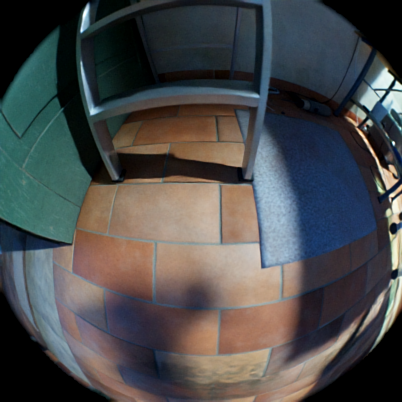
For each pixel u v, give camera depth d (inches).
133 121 19.56
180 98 7.97
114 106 7.78
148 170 15.21
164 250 11.77
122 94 8.68
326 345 5.02
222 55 19.93
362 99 16.03
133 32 9.39
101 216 12.98
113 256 11.27
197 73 24.41
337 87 18.33
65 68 4.20
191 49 18.51
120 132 18.56
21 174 3.88
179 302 9.83
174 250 11.79
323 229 11.96
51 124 6.23
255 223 12.66
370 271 8.33
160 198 13.82
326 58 12.21
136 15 2.81
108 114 8.22
